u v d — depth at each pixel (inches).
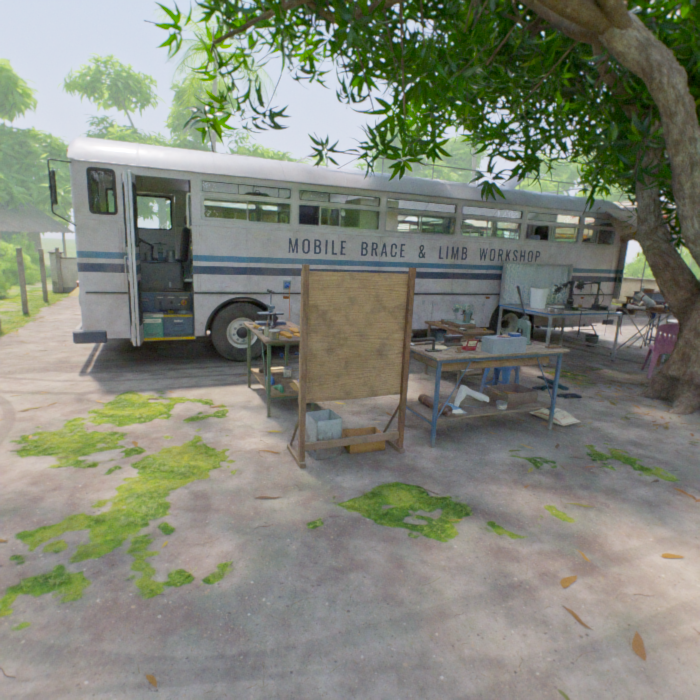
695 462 155.21
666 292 229.16
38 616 80.42
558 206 325.59
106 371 230.74
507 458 151.81
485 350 160.80
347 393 142.35
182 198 314.68
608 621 84.99
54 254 537.97
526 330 177.06
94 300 223.86
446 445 159.94
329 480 132.13
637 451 162.07
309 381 136.45
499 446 161.11
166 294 258.29
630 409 208.02
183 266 300.38
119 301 228.24
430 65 200.46
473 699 68.92
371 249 275.40
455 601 88.21
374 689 69.79
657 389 225.01
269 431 164.51
